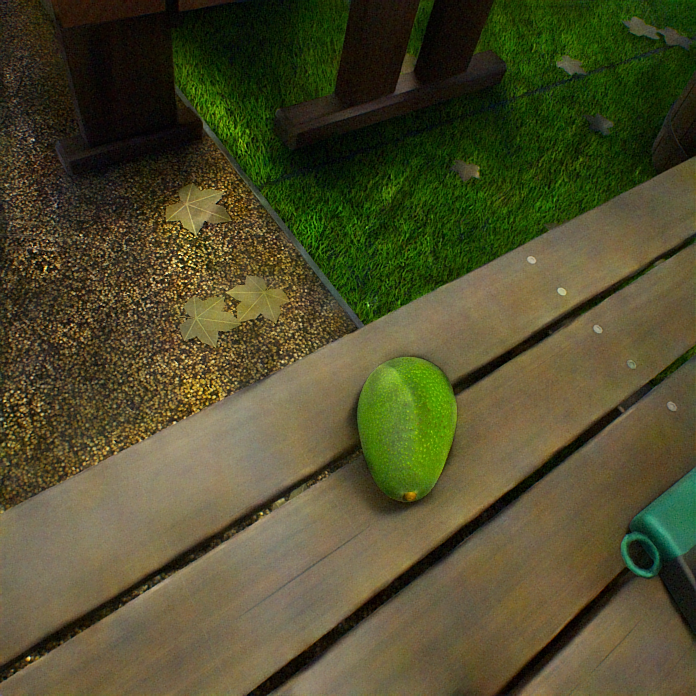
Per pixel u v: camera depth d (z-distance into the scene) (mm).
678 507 407
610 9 1886
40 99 1169
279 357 961
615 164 1430
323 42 1477
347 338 464
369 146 1295
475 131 1394
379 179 1243
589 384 486
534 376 480
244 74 1340
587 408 473
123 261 1002
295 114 1190
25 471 792
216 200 1112
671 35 1836
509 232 1226
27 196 1036
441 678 349
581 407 472
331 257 1108
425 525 397
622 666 372
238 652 336
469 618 370
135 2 686
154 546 357
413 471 361
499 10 1729
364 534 386
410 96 1313
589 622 385
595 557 407
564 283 542
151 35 958
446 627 365
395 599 368
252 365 944
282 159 1221
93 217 1039
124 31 926
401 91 1301
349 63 1158
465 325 494
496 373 474
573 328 515
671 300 558
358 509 394
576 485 434
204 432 402
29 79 1193
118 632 330
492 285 524
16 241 982
